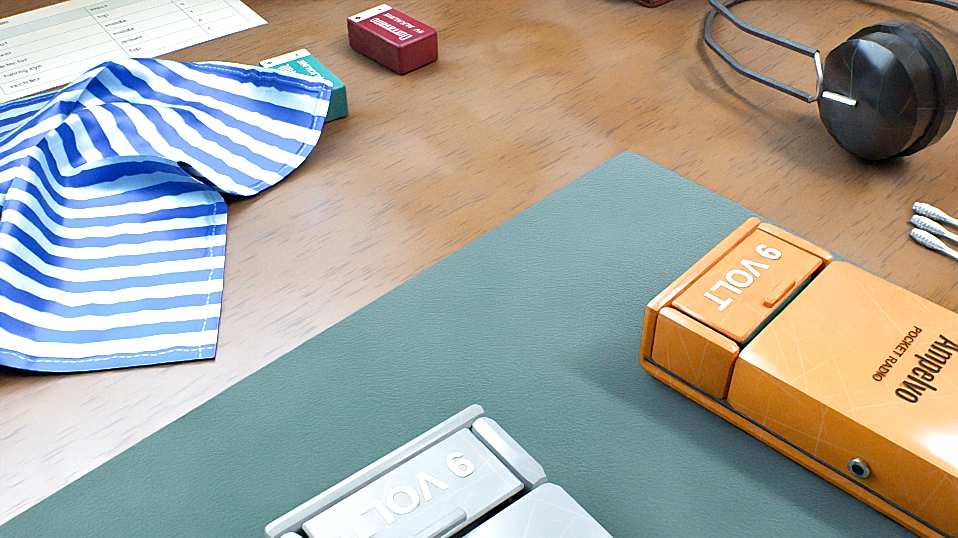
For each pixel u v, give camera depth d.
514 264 0.373
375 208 0.404
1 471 0.299
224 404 0.318
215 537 0.278
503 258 0.376
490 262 0.374
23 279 0.353
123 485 0.293
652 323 0.309
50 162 0.410
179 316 0.352
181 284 0.366
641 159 0.428
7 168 0.401
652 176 0.418
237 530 0.280
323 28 0.536
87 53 0.515
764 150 0.436
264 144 0.441
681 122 0.455
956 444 0.261
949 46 0.514
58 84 0.489
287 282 0.368
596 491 0.290
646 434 0.307
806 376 0.281
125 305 0.357
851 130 0.417
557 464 0.298
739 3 0.556
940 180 0.417
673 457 0.299
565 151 0.437
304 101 0.438
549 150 0.438
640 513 0.283
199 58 0.510
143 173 0.404
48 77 0.495
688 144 0.440
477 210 0.403
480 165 0.429
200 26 0.539
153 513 0.285
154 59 0.481
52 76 0.496
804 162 0.428
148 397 0.323
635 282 0.364
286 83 0.447
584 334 0.342
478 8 0.554
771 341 0.293
